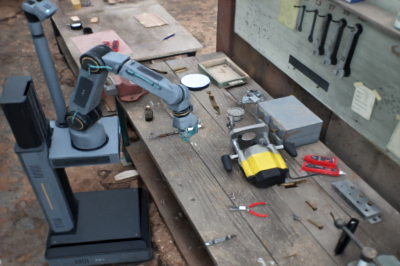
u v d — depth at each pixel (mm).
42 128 1936
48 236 2398
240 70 2547
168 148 2064
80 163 1987
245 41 2575
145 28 3223
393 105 1617
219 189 1854
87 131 1925
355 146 1939
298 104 2118
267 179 1792
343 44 1764
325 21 1821
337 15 1743
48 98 3803
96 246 2324
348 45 1696
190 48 2977
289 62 2169
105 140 2019
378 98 1674
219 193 1836
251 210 1763
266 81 2495
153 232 2656
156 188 2710
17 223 2711
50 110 3662
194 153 2036
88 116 1869
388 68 1584
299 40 2033
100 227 2390
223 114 2282
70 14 3383
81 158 1963
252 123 2221
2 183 2985
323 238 1654
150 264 2480
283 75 2306
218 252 1602
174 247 2560
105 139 2016
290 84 2271
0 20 5076
